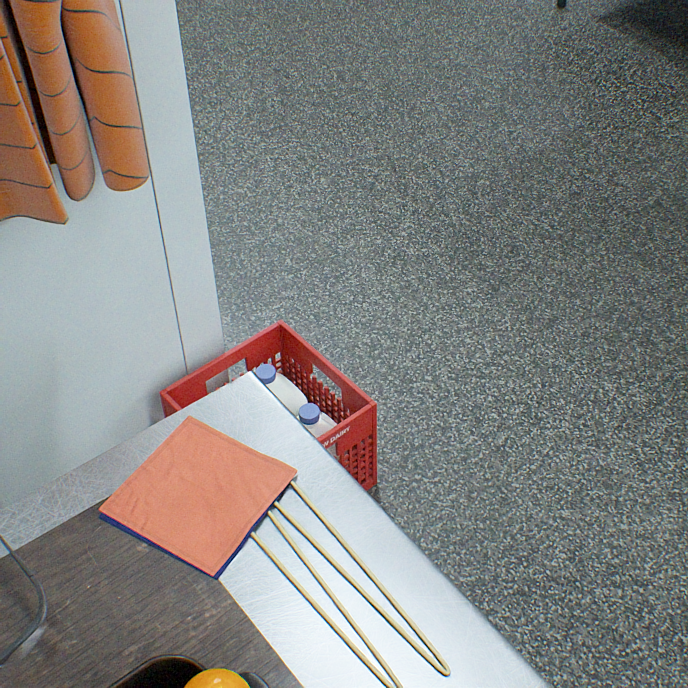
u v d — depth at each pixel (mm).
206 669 1261
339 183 3365
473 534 2524
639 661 2313
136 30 1933
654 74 3739
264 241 3192
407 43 3875
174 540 1458
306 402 2572
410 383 2828
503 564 2471
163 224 2231
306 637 1367
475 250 3160
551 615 2385
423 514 2561
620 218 3249
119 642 1363
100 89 1729
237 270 3111
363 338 2934
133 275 2260
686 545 2501
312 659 1347
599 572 2455
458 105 3628
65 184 1835
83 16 1641
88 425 2433
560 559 2478
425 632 1370
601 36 3897
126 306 2298
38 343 2207
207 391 2619
